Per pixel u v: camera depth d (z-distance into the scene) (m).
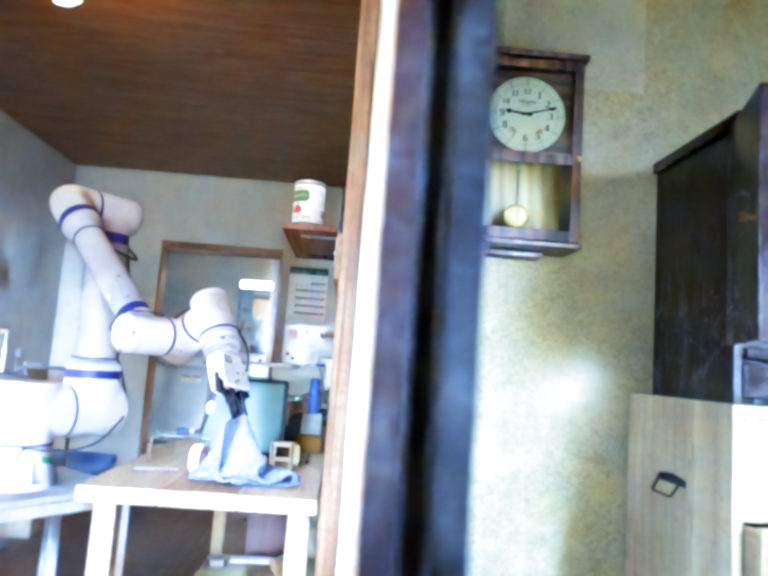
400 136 0.312
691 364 1.480
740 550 1.194
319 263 5.178
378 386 0.297
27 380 1.820
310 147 4.326
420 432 0.364
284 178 5.127
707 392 1.406
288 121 3.877
